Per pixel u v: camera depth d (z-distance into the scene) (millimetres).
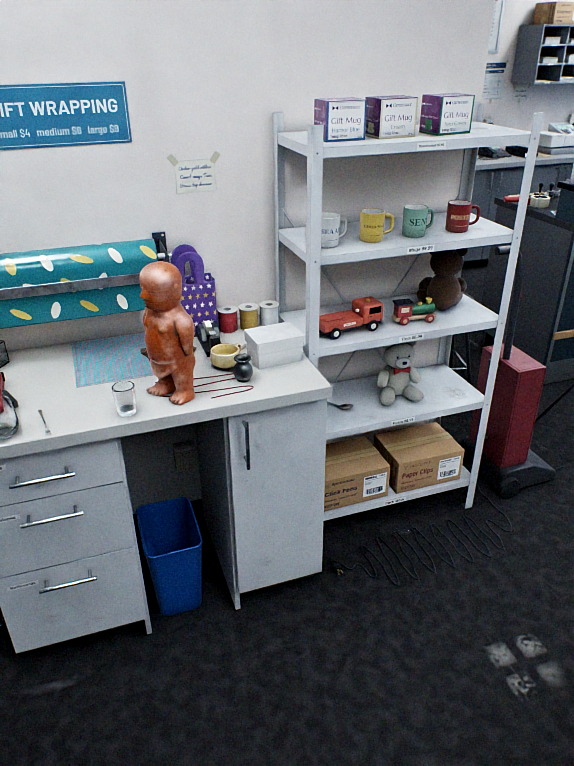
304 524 2129
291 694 1957
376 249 1976
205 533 2597
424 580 2361
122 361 2008
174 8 1787
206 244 2143
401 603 2267
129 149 1922
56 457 1699
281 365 1976
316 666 2043
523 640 2124
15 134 1802
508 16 5014
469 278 5284
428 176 2297
